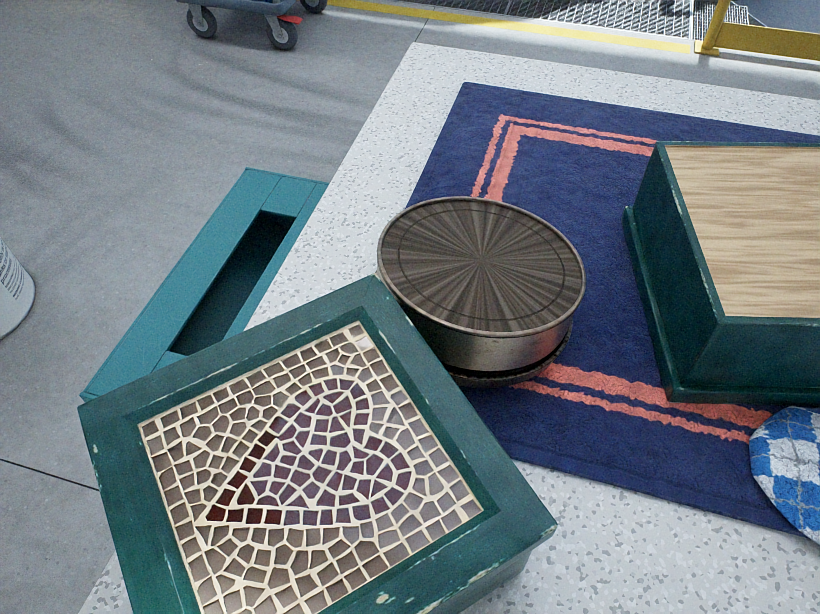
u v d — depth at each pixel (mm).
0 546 1225
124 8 2642
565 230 460
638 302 416
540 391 373
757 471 333
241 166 1966
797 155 397
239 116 2137
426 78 599
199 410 292
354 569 247
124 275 1677
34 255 1727
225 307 603
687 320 349
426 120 556
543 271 366
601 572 312
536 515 252
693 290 342
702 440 352
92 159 1995
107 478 266
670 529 325
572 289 358
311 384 299
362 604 233
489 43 2432
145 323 502
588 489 339
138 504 259
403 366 297
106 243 1754
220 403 294
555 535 323
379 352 309
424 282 347
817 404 362
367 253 453
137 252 1731
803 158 395
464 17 2565
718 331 317
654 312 393
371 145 533
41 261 1712
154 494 263
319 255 452
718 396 359
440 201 405
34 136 2075
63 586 1177
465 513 260
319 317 316
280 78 2286
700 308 333
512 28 2504
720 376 350
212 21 2407
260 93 2225
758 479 331
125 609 303
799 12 3801
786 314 316
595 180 495
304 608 238
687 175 386
